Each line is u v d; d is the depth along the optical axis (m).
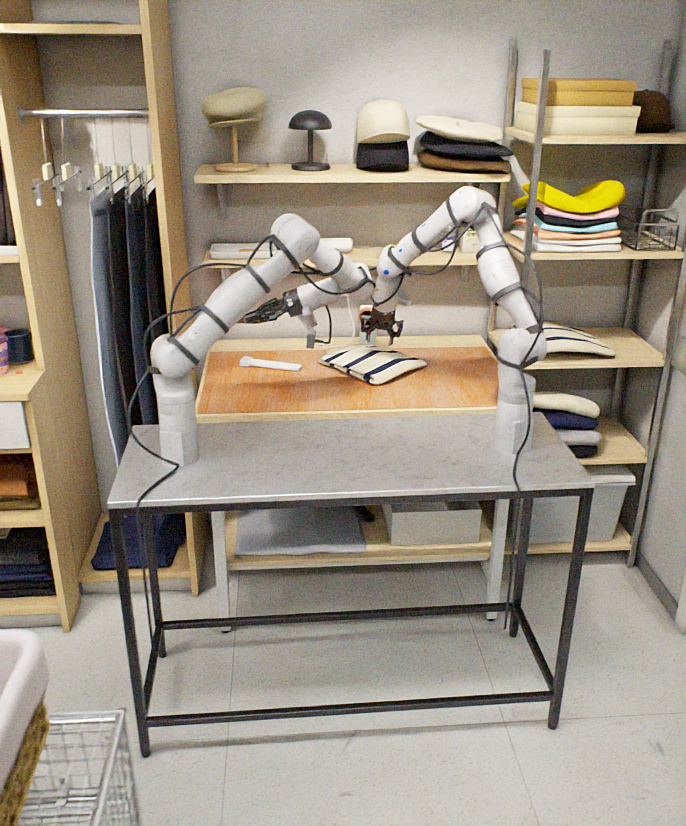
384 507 2.920
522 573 2.618
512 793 2.155
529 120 2.564
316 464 2.093
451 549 2.741
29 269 2.402
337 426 2.305
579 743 2.312
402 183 2.812
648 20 2.654
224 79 2.632
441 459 2.123
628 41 2.676
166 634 2.732
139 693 2.158
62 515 2.682
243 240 2.852
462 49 2.648
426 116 2.588
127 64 2.585
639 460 2.903
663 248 2.650
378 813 2.096
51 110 2.348
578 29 2.650
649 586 2.992
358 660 2.621
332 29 2.595
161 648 2.608
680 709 2.433
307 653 2.650
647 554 3.028
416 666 2.597
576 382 3.180
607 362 2.735
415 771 2.219
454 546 2.758
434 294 2.987
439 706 2.278
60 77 2.586
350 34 2.605
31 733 1.257
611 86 2.437
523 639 2.718
